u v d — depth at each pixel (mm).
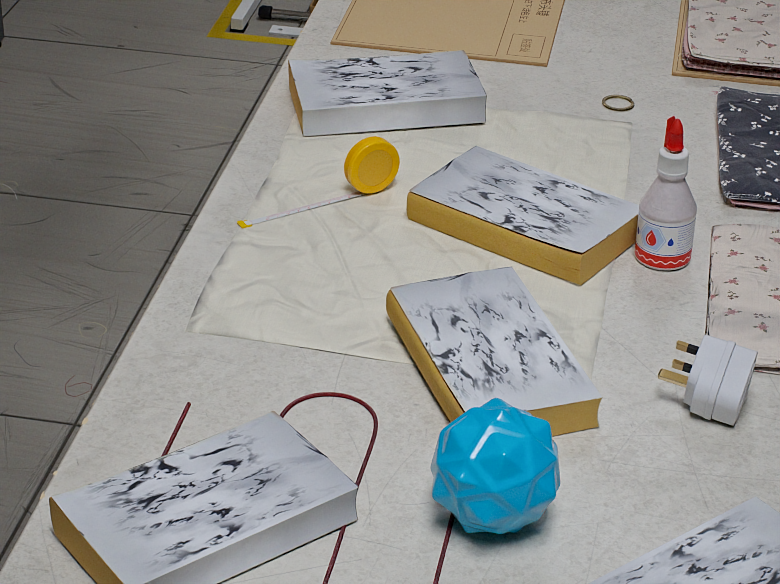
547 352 1342
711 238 1543
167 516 1172
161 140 3282
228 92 3453
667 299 1464
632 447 1297
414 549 1197
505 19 1915
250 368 1368
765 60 1801
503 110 1740
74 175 3164
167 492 1192
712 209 1590
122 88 3456
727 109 1714
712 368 1309
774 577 1139
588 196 1543
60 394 2615
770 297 1451
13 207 3066
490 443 1166
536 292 1467
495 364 1327
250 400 1333
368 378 1361
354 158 1566
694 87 1796
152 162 3211
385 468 1269
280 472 1213
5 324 2765
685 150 1464
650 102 1765
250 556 1171
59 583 1160
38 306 2810
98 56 3574
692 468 1278
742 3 1910
